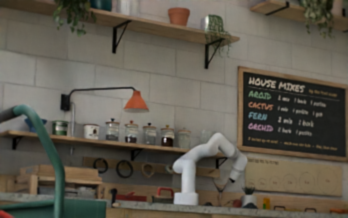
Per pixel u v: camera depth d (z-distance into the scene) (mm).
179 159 4957
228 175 5704
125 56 5401
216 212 4772
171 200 4939
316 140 6154
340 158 6241
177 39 5635
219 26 5542
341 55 6426
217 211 4776
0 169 4848
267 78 5987
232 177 5105
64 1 4926
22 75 5002
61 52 5161
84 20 5232
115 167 5226
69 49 5193
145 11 5530
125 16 5164
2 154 4867
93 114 5220
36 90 5037
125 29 5417
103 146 5180
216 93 5745
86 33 5272
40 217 2106
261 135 5887
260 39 6018
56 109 5090
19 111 1988
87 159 5131
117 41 5385
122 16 5152
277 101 6007
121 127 5313
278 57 6085
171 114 5527
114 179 5235
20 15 5049
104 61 5314
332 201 6140
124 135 5317
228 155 5035
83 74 5221
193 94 5642
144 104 4894
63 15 5133
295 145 6040
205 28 5460
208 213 4773
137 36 5470
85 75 5228
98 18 5180
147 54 5492
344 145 6297
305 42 6246
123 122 5326
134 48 5445
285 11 5988
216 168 5650
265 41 6041
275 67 6057
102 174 5196
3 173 4854
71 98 5154
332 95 6301
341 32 6460
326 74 6315
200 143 5617
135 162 5307
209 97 5709
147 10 5539
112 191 4391
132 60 5425
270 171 5887
